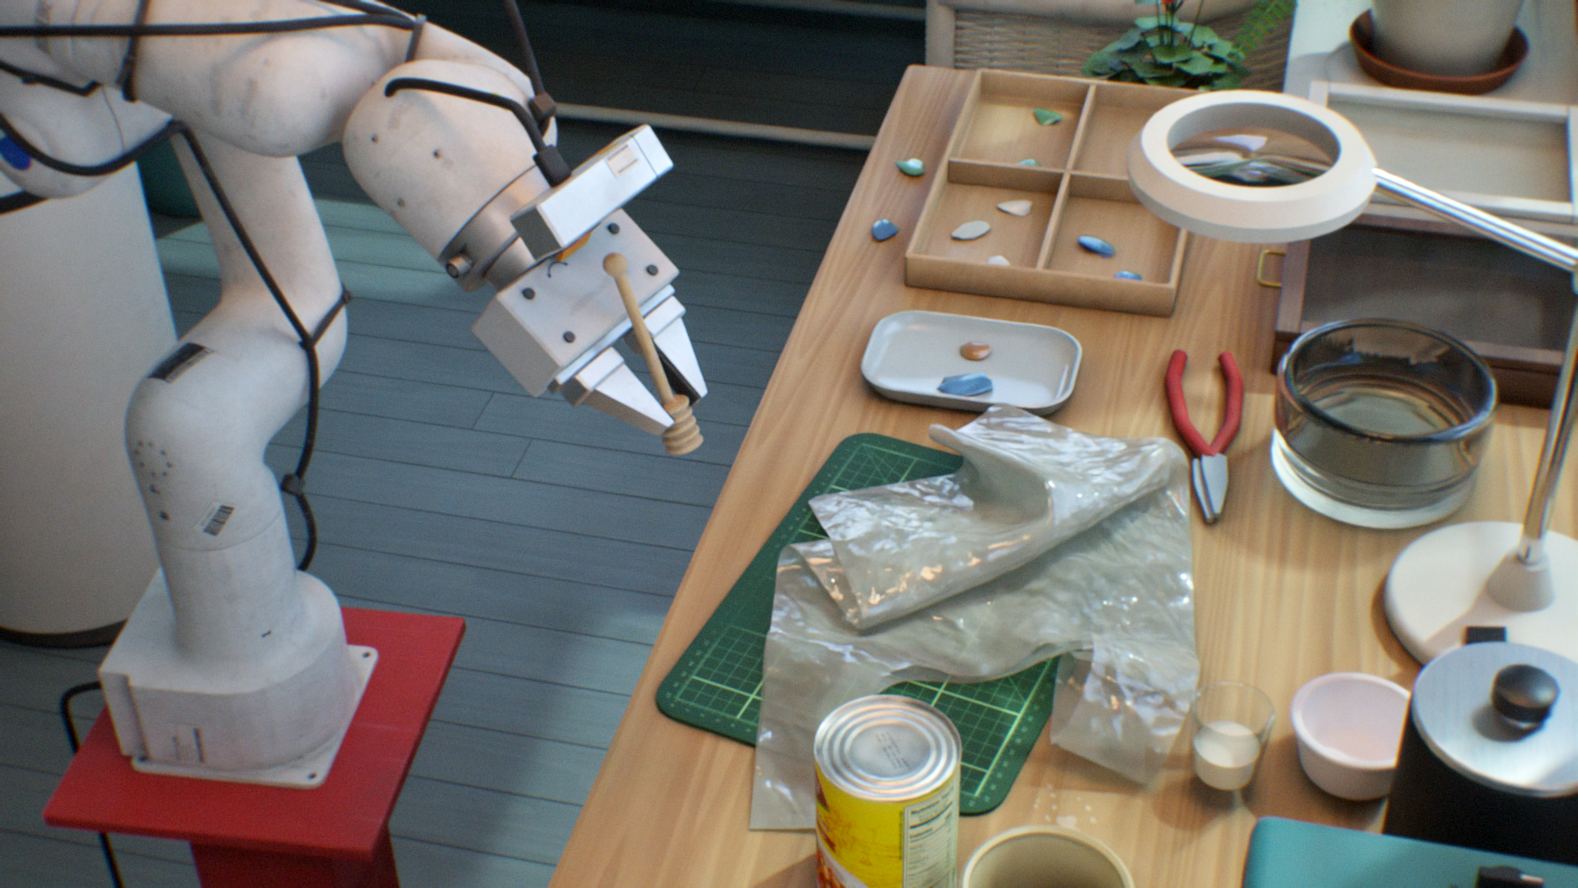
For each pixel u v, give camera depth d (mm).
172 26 1066
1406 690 1302
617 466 2688
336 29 1121
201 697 1375
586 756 2300
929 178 1778
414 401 2803
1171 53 2157
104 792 1411
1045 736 1279
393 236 3116
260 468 1326
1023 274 1621
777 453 1496
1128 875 1131
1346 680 1255
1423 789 1109
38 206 2147
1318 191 1158
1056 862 1167
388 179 1086
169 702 1383
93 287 2234
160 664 1395
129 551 2416
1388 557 1398
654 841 1221
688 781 1256
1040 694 1302
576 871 1205
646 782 1256
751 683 1315
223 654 1381
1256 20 1880
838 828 1131
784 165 3249
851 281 1661
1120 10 2304
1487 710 1105
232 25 1075
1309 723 1253
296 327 1328
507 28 3617
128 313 2290
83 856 2205
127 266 2271
